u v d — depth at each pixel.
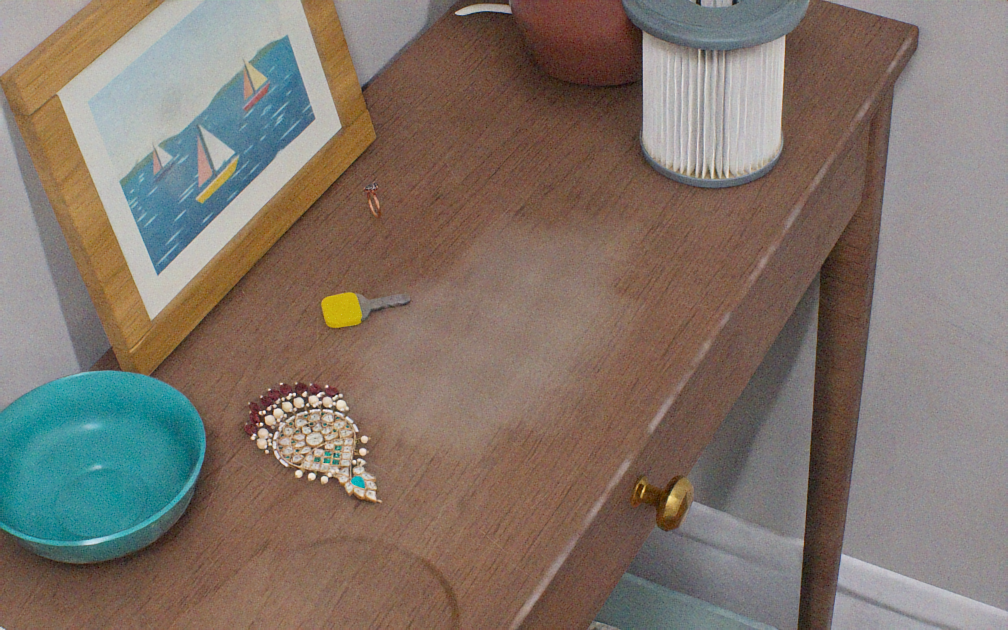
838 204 1.332
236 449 1.049
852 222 1.418
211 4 1.098
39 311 1.078
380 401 1.073
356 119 1.229
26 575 0.985
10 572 0.987
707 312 1.116
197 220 1.116
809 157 1.222
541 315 1.120
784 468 1.738
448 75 1.307
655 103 1.190
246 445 1.051
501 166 1.228
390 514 1.009
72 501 1.014
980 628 1.720
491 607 0.958
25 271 1.054
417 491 1.020
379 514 1.009
